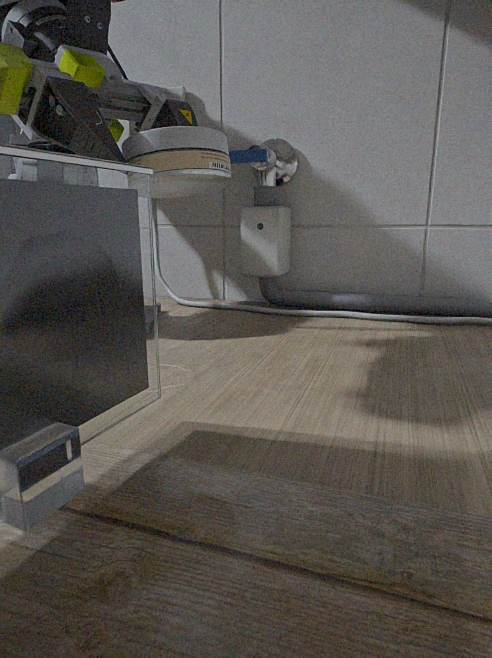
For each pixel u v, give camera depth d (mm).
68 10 301
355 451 216
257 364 343
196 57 556
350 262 552
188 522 164
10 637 119
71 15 300
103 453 212
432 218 510
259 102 544
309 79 519
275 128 545
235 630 121
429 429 238
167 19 557
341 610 127
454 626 122
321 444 222
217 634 120
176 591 134
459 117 479
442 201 503
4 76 246
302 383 304
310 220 556
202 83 561
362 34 491
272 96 537
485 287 509
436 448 218
